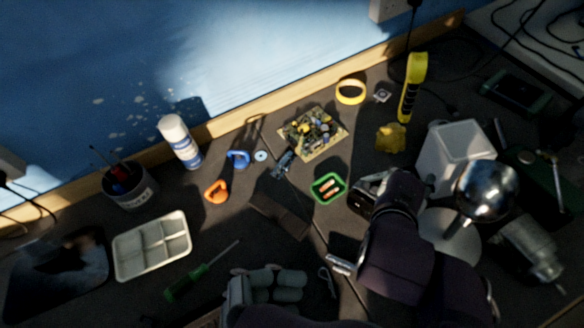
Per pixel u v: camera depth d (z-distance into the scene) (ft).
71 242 2.607
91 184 2.824
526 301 2.084
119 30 2.115
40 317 2.340
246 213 2.636
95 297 2.381
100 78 2.282
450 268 1.129
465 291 1.041
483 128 2.860
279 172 2.810
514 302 2.088
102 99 2.398
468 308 0.980
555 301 2.067
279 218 2.511
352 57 3.273
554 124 2.808
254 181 2.798
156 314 2.271
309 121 3.098
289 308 0.883
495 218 1.594
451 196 2.536
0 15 1.775
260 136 3.072
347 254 2.368
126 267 2.474
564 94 4.368
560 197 2.048
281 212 2.538
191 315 2.181
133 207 2.655
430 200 2.536
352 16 2.961
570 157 2.618
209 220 2.634
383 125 2.992
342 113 3.123
